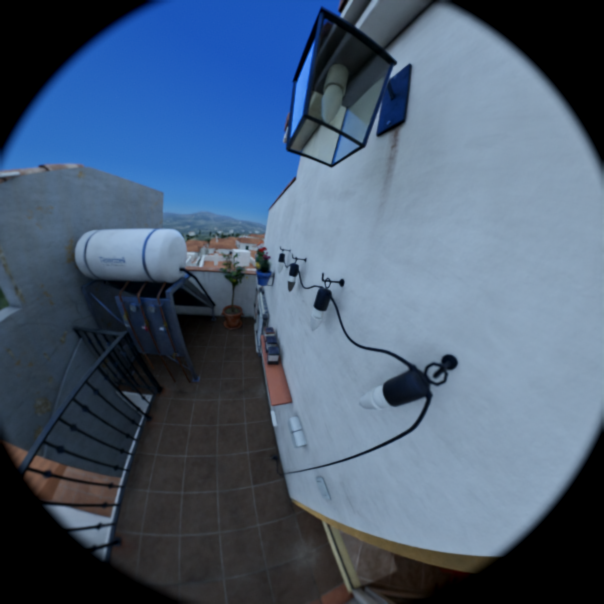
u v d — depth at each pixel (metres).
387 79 0.077
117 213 0.857
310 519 0.436
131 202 1.010
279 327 0.991
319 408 0.403
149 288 1.198
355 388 0.273
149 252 0.735
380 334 0.235
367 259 0.275
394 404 0.132
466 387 0.092
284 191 1.124
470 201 0.092
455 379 0.107
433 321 0.147
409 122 0.130
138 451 0.511
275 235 1.393
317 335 0.465
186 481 0.499
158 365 1.356
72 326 0.481
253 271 2.689
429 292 0.156
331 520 0.198
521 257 0.054
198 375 1.472
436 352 0.137
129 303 0.785
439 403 0.116
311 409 0.454
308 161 0.612
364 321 0.276
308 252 0.573
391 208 0.210
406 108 0.121
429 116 0.097
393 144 0.174
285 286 0.889
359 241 0.297
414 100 0.103
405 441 0.138
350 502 0.173
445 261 0.134
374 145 0.217
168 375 1.303
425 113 0.099
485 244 0.086
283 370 0.839
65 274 0.420
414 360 0.165
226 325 2.530
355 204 0.303
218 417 1.103
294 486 0.525
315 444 0.390
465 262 0.110
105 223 0.740
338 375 0.337
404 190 0.179
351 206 0.318
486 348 0.082
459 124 0.068
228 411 1.197
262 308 1.505
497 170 0.055
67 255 0.419
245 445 0.928
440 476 0.072
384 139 0.189
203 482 0.541
